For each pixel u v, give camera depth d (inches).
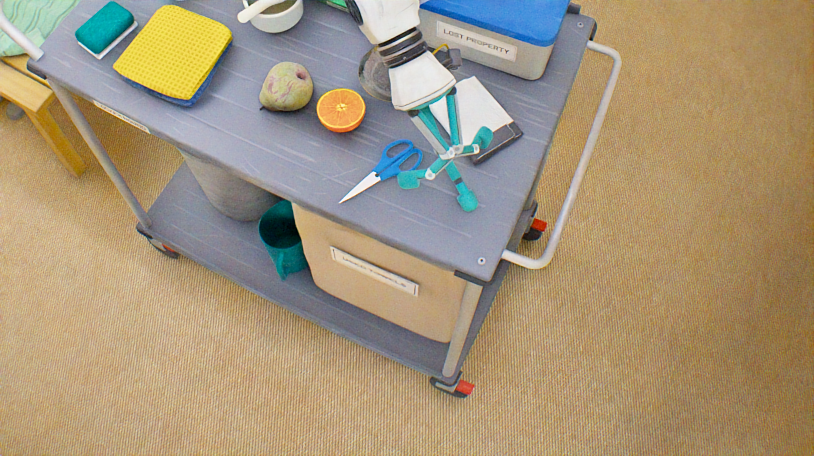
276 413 61.46
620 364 59.83
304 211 49.58
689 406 55.46
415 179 36.57
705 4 87.23
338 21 48.57
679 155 73.79
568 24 46.11
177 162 81.55
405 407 60.52
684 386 56.91
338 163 41.52
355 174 40.91
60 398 63.62
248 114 44.47
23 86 69.01
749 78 78.77
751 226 66.45
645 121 77.40
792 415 52.04
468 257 36.67
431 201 39.18
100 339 67.88
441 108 42.54
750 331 58.94
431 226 38.17
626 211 70.56
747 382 55.55
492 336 64.08
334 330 60.12
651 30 85.73
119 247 74.94
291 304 62.51
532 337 63.34
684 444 53.08
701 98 78.13
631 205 70.91
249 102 45.06
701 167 72.30
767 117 74.79
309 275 64.25
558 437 56.21
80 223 77.28
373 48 44.62
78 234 76.37
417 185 36.67
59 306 70.62
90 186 80.43
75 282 72.44
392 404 60.89
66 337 68.18
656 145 75.13
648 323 62.01
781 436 50.97
